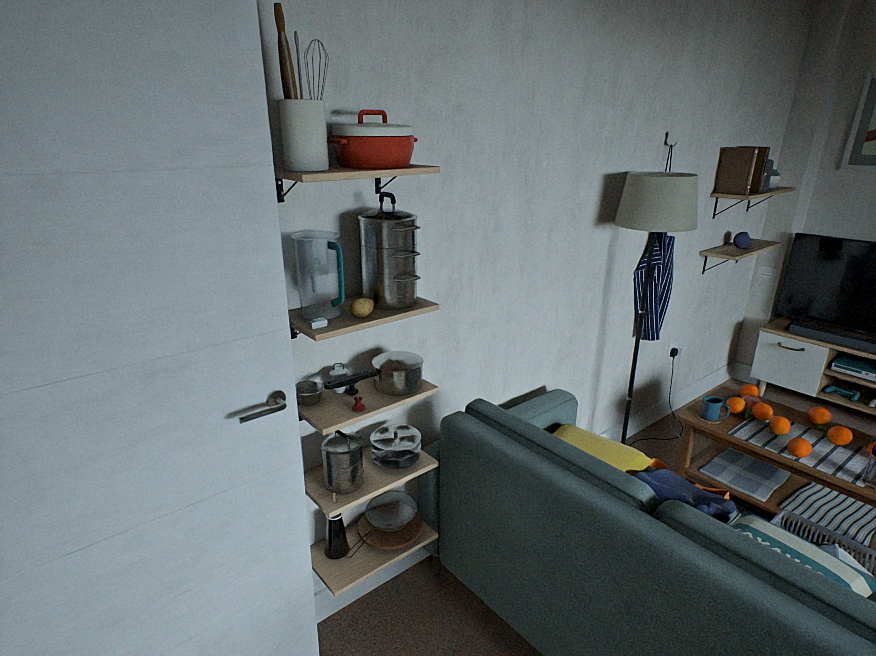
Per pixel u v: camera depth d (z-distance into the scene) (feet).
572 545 5.070
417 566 7.611
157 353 4.147
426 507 6.846
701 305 11.229
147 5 3.538
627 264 9.065
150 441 4.298
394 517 6.692
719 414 8.504
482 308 7.160
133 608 4.602
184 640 5.002
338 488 5.644
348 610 6.943
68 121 3.445
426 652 6.410
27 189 3.412
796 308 11.711
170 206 3.926
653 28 7.776
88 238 3.674
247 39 3.949
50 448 3.881
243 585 5.230
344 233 5.564
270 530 5.249
